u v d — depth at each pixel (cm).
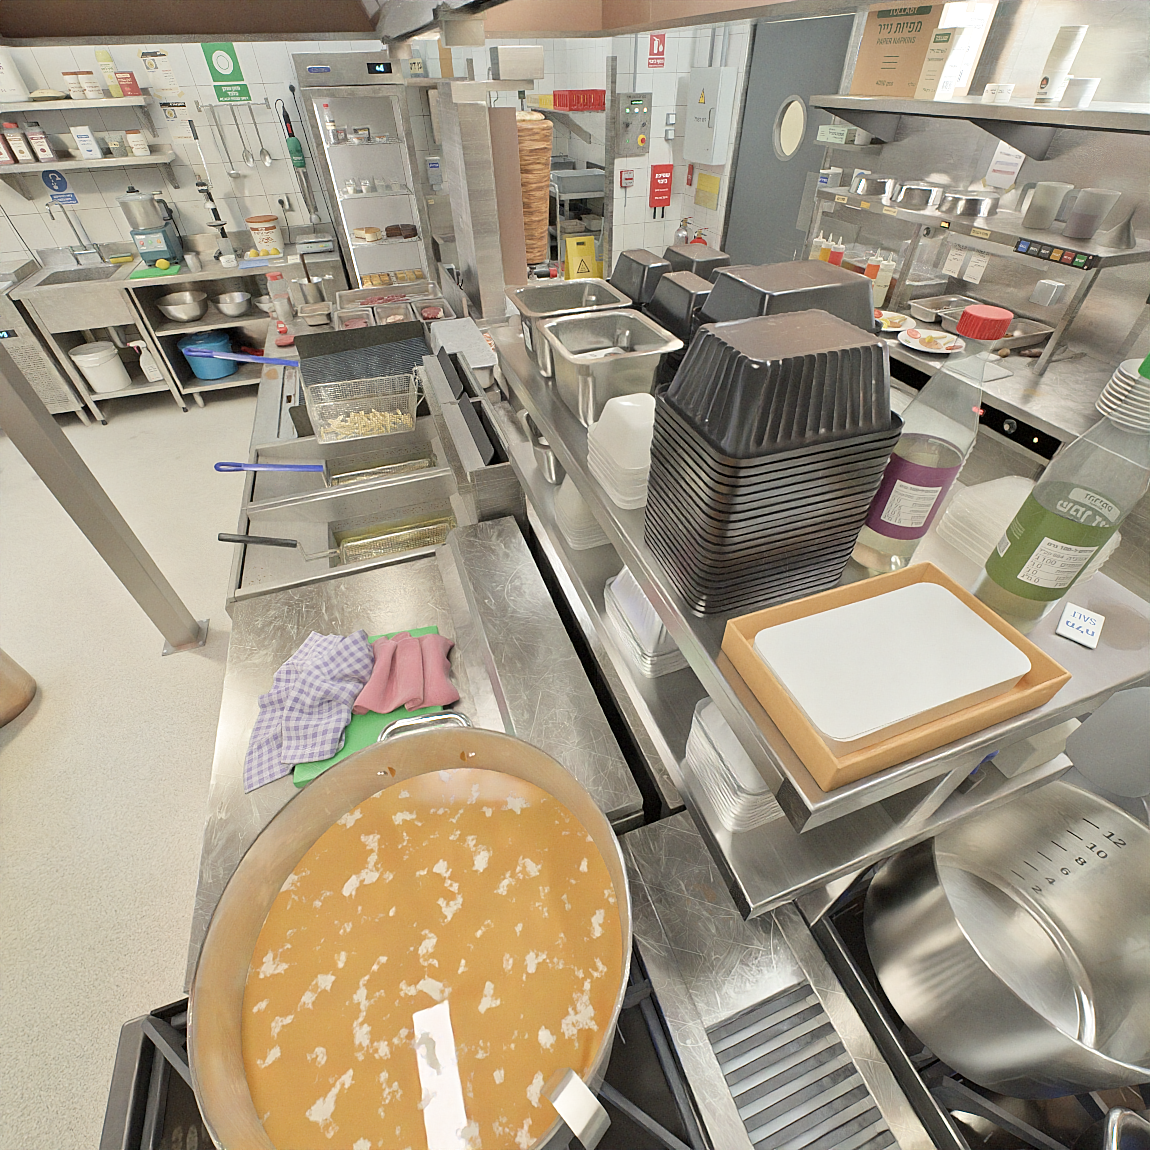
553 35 278.4
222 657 235.4
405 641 117.4
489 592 123.5
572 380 75.8
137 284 346.7
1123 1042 62.2
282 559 152.0
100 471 348.2
